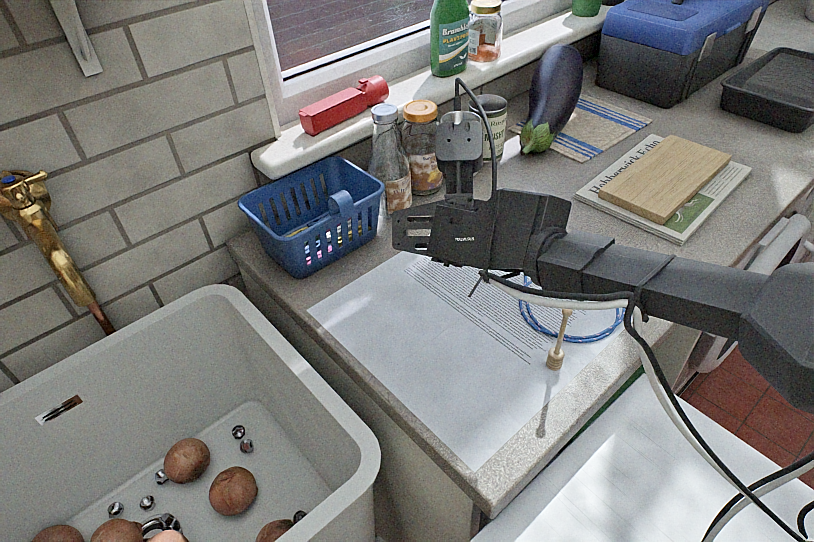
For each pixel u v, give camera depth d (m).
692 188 0.911
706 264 0.323
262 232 0.809
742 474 0.634
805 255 1.754
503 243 0.401
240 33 0.756
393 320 0.758
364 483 0.614
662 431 0.679
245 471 0.870
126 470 0.913
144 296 0.861
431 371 0.690
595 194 0.941
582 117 1.167
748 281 0.300
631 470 0.644
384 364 0.701
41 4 0.591
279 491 0.903
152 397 0.879
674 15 1.110
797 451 1.527
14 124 0.629
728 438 0.668
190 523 0.870
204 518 0.875
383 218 0.936
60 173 0.688
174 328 0.846
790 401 0.252
